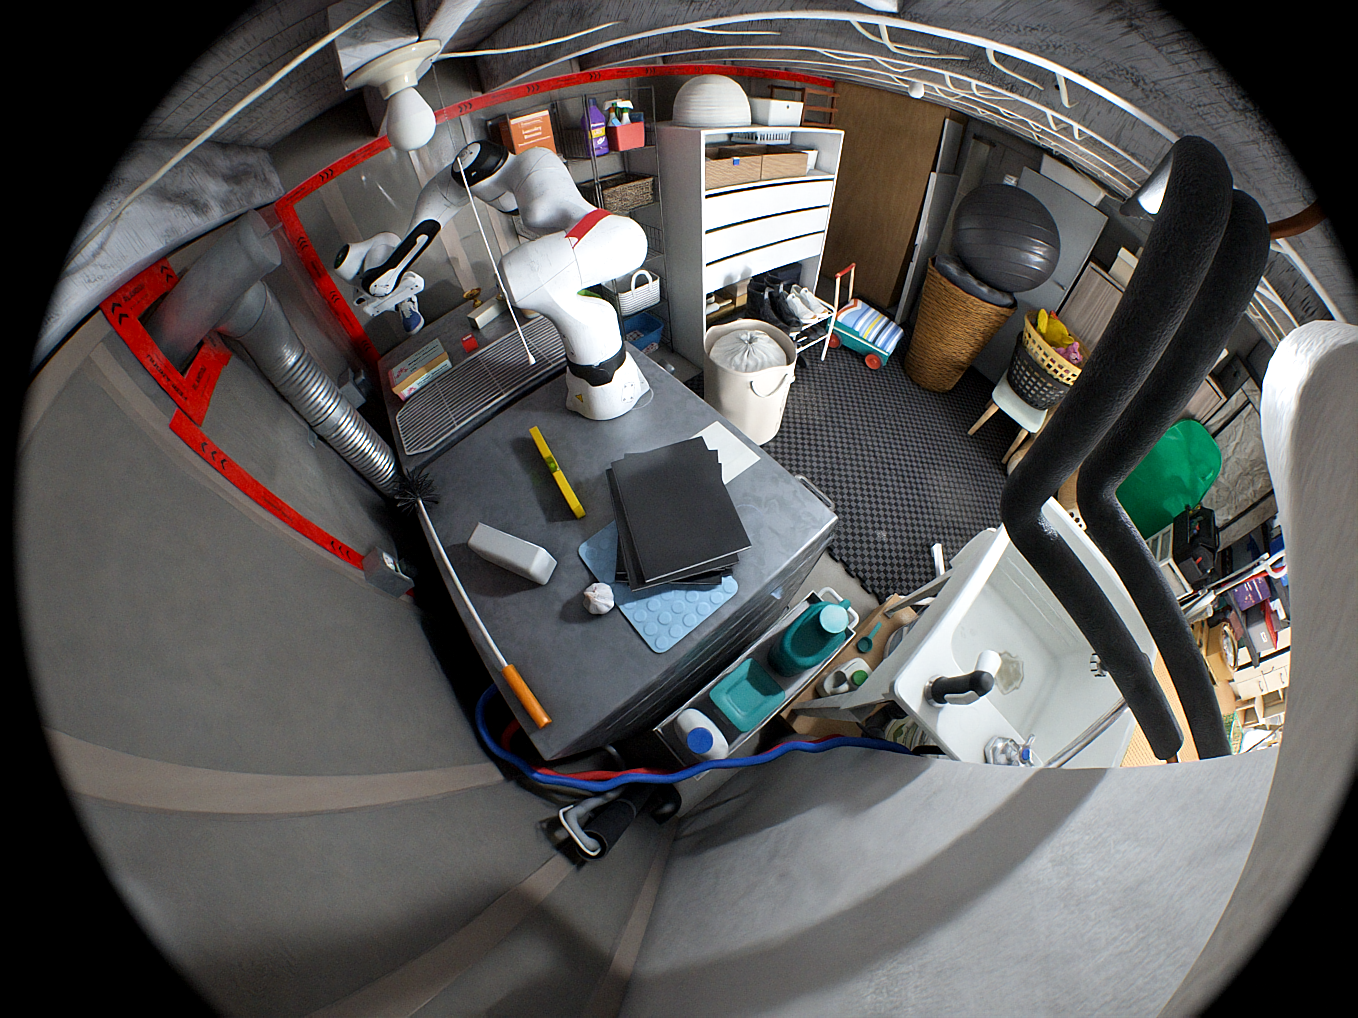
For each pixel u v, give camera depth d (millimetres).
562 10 303
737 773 1283
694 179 1233
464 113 743
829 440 1972
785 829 548
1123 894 59
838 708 809
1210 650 955
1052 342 1411
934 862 230
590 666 567
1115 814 111
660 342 2382
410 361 846
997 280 1363
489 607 606
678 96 990
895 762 481
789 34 419
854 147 1769
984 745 426
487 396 825
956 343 1778
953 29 114
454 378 881
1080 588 214
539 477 724
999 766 276
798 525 675
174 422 149
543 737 513
